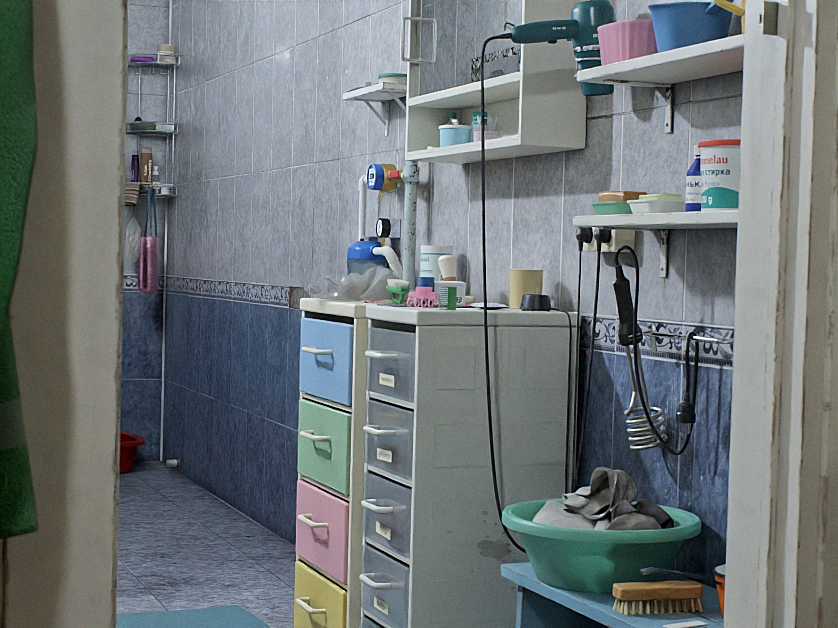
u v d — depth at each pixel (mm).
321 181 4828
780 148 1813
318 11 4878
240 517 5605
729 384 2657
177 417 6716
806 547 1796
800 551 1793
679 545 2640
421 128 3721
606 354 3071
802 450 1787
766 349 1835
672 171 2841
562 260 3259
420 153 3625
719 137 2694
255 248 5549
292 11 5147
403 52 3665
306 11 4998
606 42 2775
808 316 1782
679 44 2581
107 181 1409
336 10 4706
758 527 1865
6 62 1200
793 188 1806
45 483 1387
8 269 1212
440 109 3737
